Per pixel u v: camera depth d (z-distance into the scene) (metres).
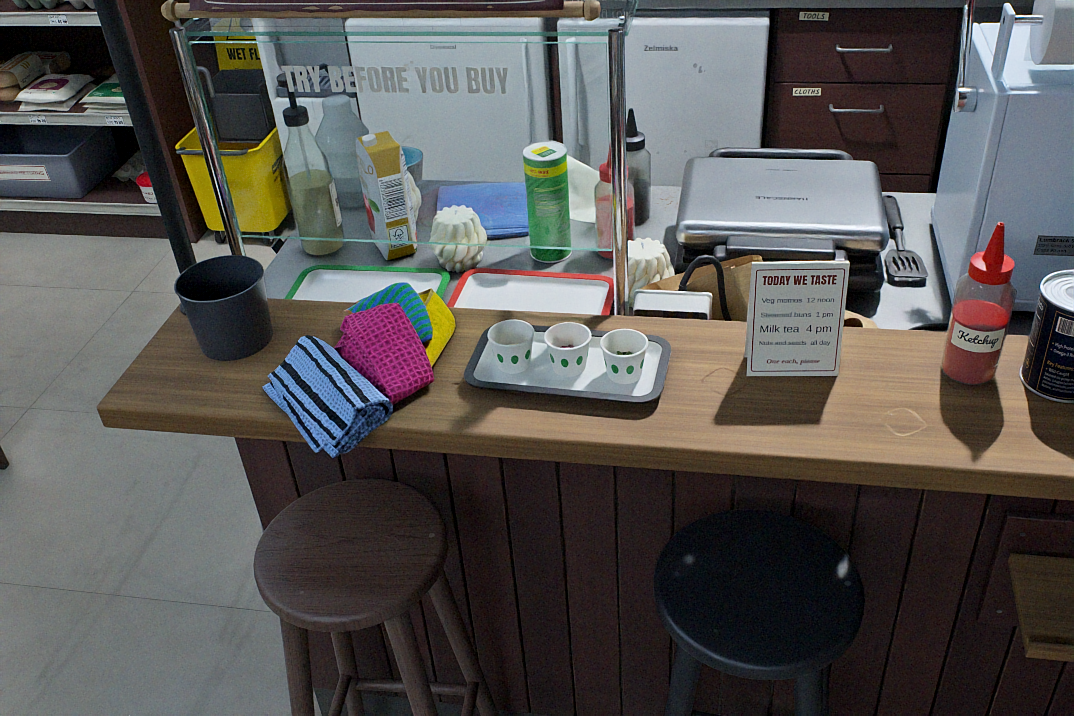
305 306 1.398
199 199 3.476
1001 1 2.513
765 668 1.225
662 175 2.932
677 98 2.788
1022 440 1.100
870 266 1.474
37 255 3.614
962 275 1.416
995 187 1.333
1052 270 1.388
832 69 2.710
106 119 3.373
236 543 2.437
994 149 1.304
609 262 1.630
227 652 2.183
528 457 1.171
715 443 1.126
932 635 1.588
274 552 1.422
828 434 1.127
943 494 1.419
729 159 1.639
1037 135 1.284
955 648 1.596
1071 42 1.216
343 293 1.598
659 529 1.557
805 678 1.277
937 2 2.541
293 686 1.469
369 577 1.377
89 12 3.153
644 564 1.608
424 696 1.454
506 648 1.797
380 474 1.593
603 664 1.776
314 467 1.610
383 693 1.946
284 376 1.236
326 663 1.921
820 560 1.351
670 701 1.372
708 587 1.328
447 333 1.294
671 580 1.338
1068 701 1.622
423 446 1.190
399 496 1.496
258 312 1.294
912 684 1.664
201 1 1.144
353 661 1.759
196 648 2.197
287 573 1.391
